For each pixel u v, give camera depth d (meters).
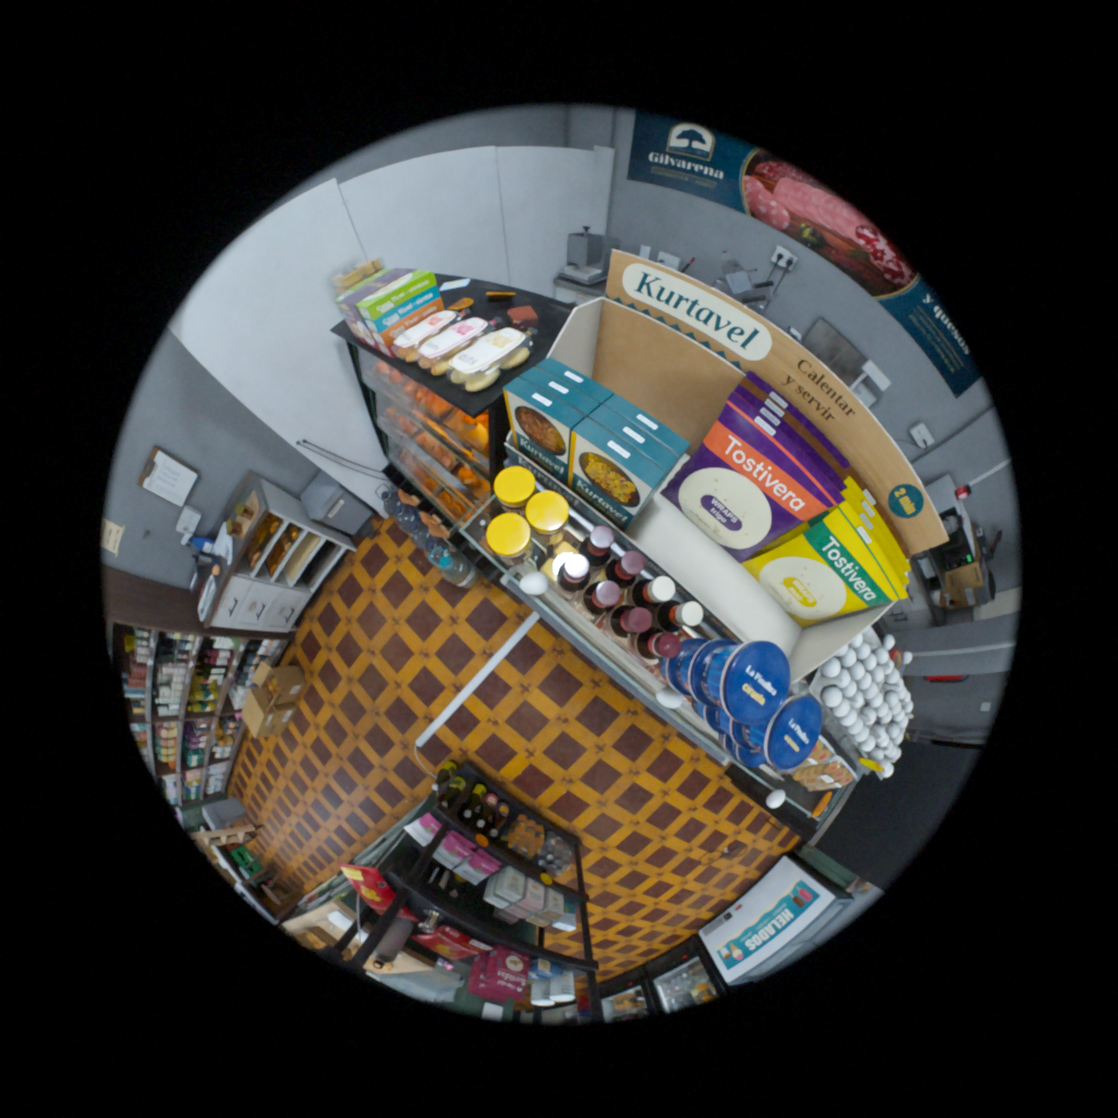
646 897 1.090
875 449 0.235
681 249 0.938
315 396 0.797
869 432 0.229
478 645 1.580
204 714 0.760
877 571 0.270
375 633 1.574
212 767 0.812
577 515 0.545
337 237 0.323
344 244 0.371
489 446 0.603
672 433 0.373
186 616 0.626
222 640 0.891
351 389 0.931
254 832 0.876
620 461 0.358
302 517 1.222
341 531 1.684
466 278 0.643
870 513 0.278
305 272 0.353
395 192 0.289
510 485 0.490
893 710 0.331
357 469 1.288
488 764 1.402
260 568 1.111
